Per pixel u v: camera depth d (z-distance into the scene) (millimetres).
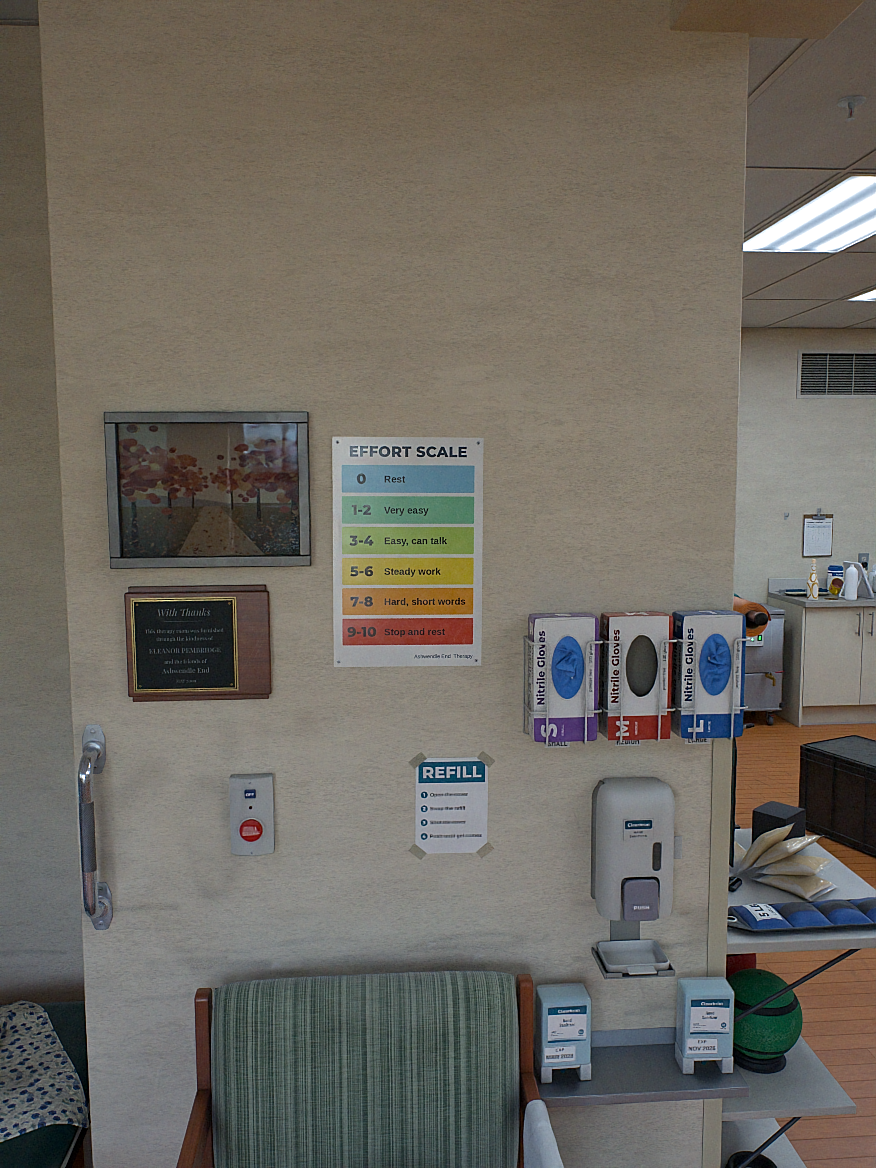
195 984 1841
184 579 1758
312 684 1796
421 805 1835
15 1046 2114
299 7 1668
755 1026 2103
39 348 2374
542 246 1742
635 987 1909
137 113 1667
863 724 6801
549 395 1772
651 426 1792
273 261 1710
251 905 1833
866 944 1990
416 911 1858
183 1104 1865
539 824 1858
